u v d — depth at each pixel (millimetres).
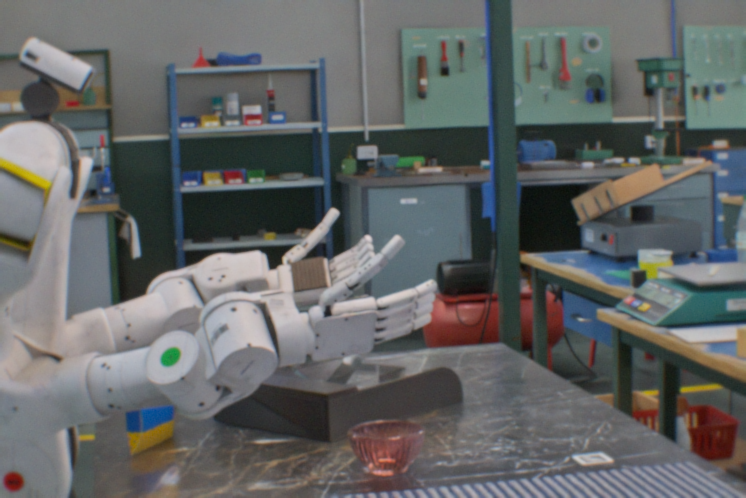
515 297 5809
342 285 1627
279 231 8116
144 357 1646
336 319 1648
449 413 2177
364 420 2068
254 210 8073
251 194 8059
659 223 4253
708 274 3079
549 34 8267
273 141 8049
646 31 8428
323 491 1756
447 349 2745
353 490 1756
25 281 1619
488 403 2238
